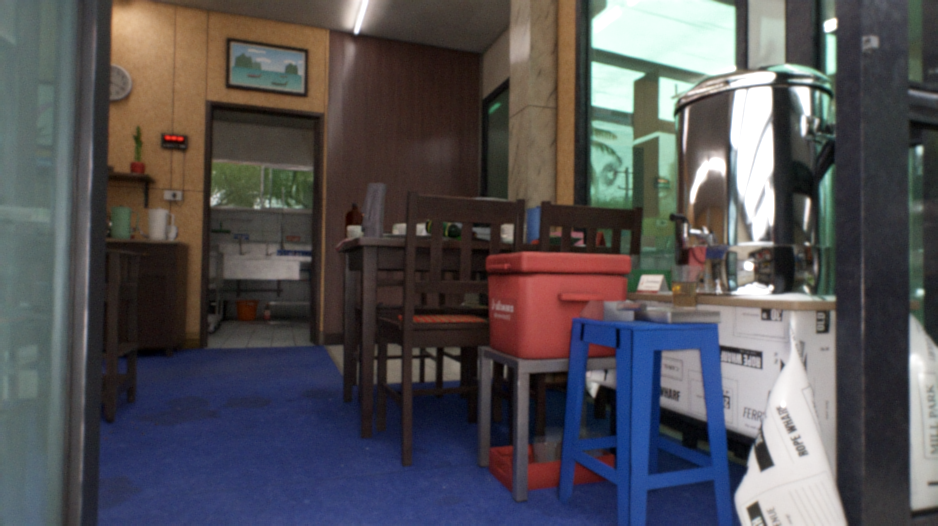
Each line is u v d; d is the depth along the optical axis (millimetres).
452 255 2133
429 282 1761
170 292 3869
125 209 3828
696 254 1458
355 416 2315
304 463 1723
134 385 2497
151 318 3835
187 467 1672
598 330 1352
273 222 7812
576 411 1423
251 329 6133
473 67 5197
